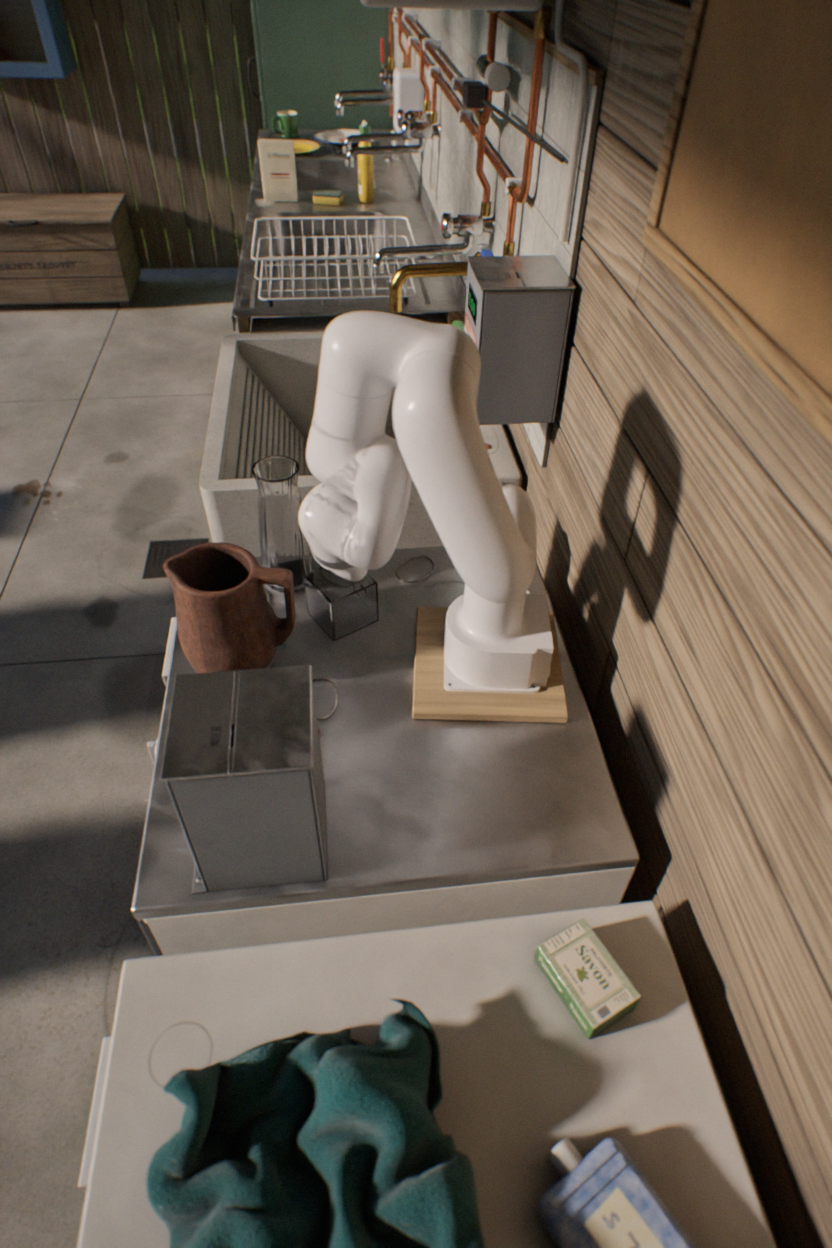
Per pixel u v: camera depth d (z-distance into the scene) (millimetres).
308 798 748
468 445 721
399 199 2674
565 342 1159
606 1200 634
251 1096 668
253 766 708
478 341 1141
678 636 865
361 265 2079
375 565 935
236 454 1607
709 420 759
